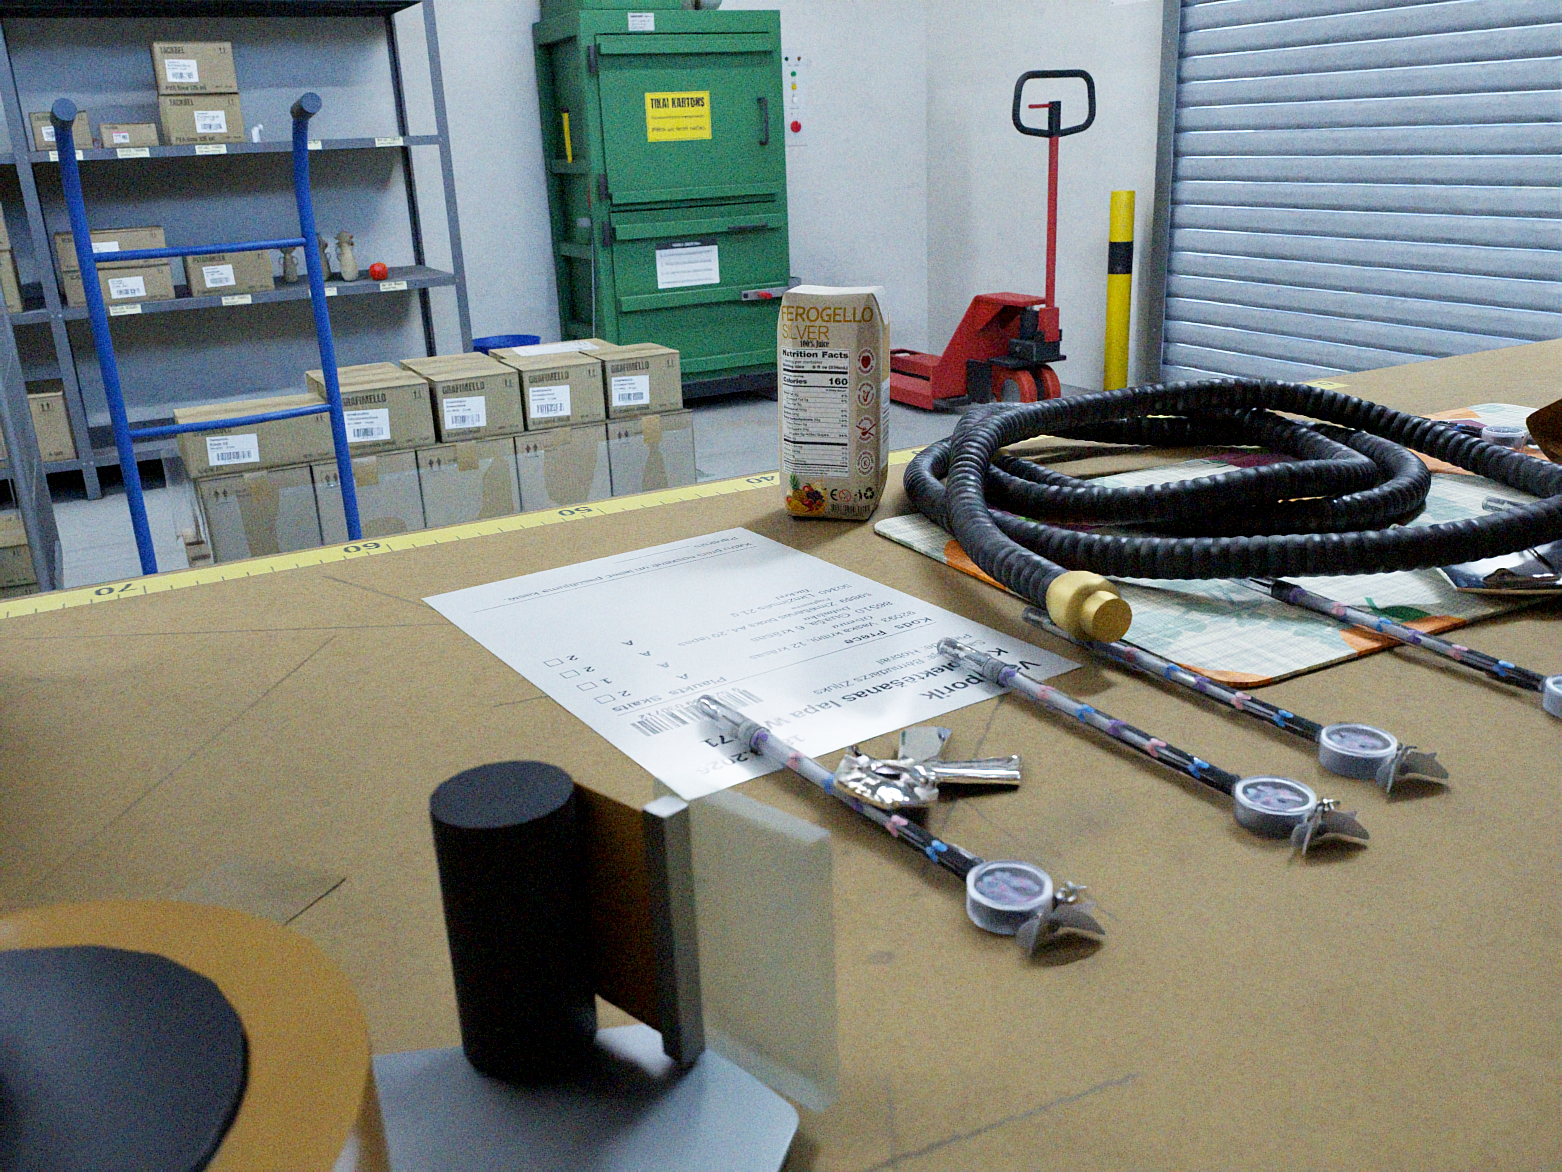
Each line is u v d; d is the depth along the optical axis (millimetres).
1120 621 421
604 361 3183
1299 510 534
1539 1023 256
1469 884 302
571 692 428
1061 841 327
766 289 5295
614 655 457
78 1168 155
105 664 470
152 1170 154
